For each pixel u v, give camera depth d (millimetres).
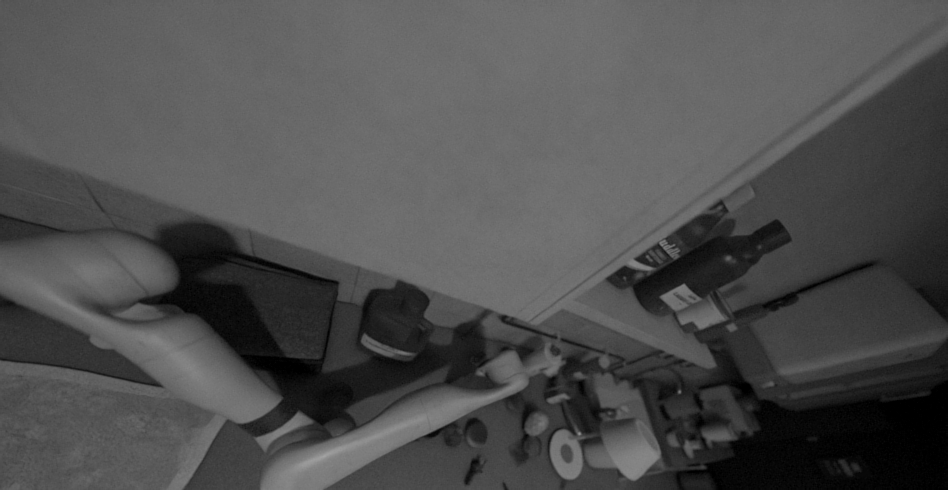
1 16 109
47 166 393
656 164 190
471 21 121
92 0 108
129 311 351
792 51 141
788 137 180
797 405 1690
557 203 211
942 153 506
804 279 868
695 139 177
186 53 123
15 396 383
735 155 189
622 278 568
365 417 654
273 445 382
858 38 139
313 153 164
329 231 216
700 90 153
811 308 873
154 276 267
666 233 250
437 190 193
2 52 118
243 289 488
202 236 522
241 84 134
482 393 544
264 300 501
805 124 174
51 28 113
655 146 178
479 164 179
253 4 112
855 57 145
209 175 170
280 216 200
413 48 128
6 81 126
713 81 149
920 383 1288
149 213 471
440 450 734
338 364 665
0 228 437
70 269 225
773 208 590
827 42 139
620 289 612
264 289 509
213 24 116
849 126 447
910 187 571
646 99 154
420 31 123
